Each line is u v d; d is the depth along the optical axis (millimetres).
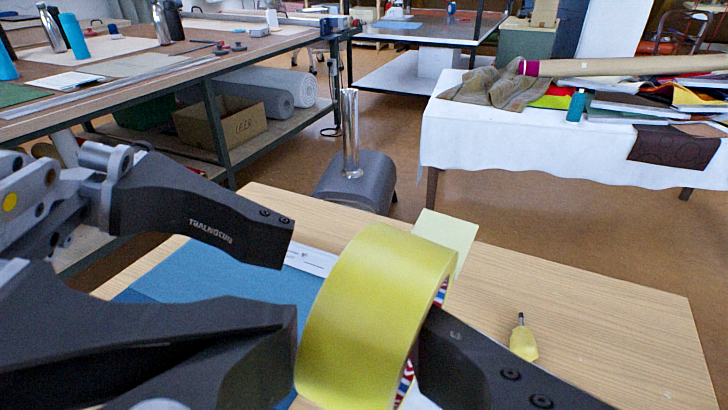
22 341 93
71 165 1790
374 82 3980
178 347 126
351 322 128
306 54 6151
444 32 3566
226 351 113
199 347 132
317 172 2849
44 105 1434
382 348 123
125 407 87
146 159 186
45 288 108
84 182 159
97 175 166
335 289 133
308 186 2680
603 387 492
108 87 1619
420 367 133
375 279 133
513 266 681
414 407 472
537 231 2221
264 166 2940
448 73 2418
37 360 92
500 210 2404
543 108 1858
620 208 2406
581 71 1989
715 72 1822
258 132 2749
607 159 1691
